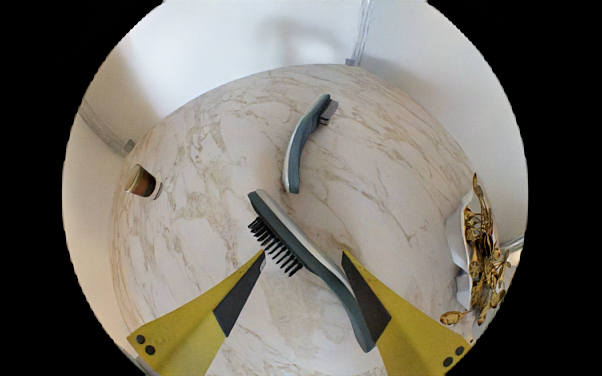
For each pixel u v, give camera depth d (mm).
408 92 299
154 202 144
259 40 229
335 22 204
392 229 124
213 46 182
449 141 205
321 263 86
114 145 155
